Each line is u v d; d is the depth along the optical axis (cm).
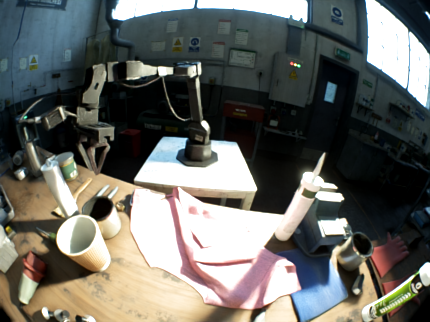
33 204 29.4
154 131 246.7
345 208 162.7
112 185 50.1
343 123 234.9
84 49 222.3
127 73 26.3
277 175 234.4
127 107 299.5
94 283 19.3
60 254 21.2
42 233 23.1
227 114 221.8
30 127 129.9
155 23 215.6
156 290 22.6
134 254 29.3
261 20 188.8
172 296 22.1
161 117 244.2
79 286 16.9
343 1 122.7
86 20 186.4
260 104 252.6
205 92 261.2
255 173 234.6
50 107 187.5
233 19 196.7
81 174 51.6
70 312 10.4
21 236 17.5
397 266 17.8
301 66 192.5
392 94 166.5
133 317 15.8
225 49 223.2
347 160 227.9
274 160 282.0
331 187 39.0
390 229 107.6
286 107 245.1
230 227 39.1
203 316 18.8
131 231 34.9
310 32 177.7
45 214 28.9
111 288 19.9
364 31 136.9
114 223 31.9
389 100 175.0
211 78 242.4
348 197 185.1
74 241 22.2
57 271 17.0
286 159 284.8
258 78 234.6
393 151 212.1
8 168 36.1
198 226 39.2
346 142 236.9
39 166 42.6
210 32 213.5
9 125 101.7
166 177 59.0
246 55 221.1
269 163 269.1
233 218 44.4
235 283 25.3
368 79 177.9
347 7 126.3
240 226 39.5
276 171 245.5
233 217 44.8
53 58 156.2
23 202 27.5
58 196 24.7
